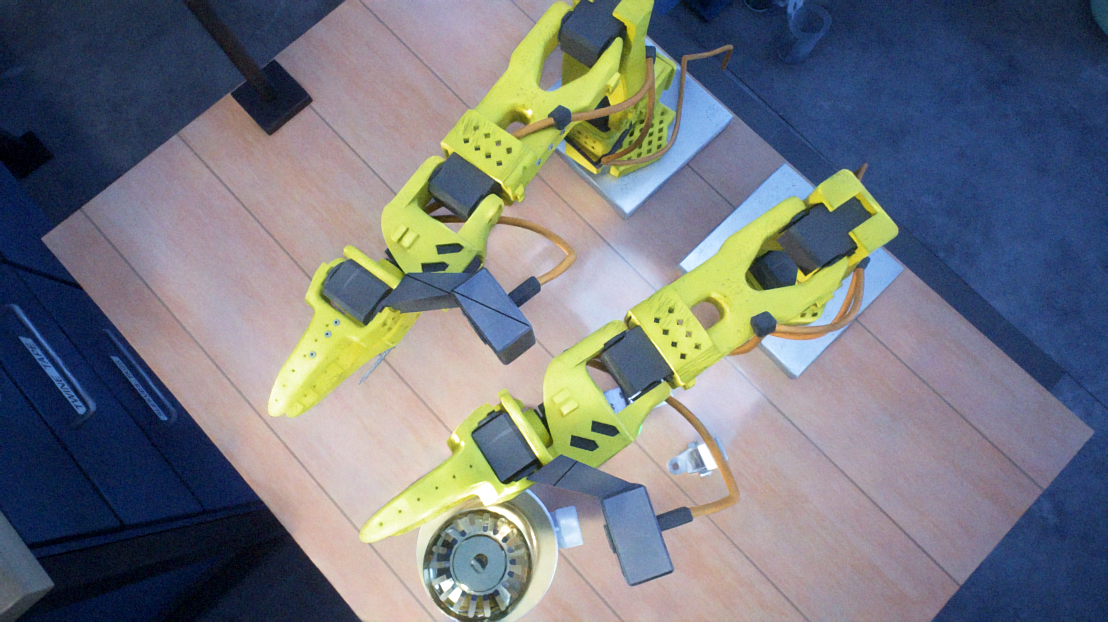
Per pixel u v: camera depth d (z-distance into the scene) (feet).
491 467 1.062
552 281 2.089
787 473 1.961
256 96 2.184
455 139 1.238
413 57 2.259
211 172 2.169
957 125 5.324
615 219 2.133
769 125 2.214
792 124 5.329
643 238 2.119
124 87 5.402
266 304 2.073
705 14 5.501
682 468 1.959
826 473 1.961
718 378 2.022
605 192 2.097
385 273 1.132
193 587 4.582
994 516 1.936
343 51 2.264
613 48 1.311
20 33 5.505
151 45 5.484
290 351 2.041
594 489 1.023
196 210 2.140
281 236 2.121
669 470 1.958
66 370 2.864
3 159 5.266
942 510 1.939
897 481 1.957
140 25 5.523
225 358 2.037
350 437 1.985
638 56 1.462
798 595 1.889
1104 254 5.091
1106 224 5.143
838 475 1.960
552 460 1.043
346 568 1.905
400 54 2.262
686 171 2.169
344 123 2.207
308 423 1.994
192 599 4.014
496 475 1.059
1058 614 4.544
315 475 1.961
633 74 1.499
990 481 1.957
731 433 1.986
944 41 5.486
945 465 1.967
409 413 2.000
